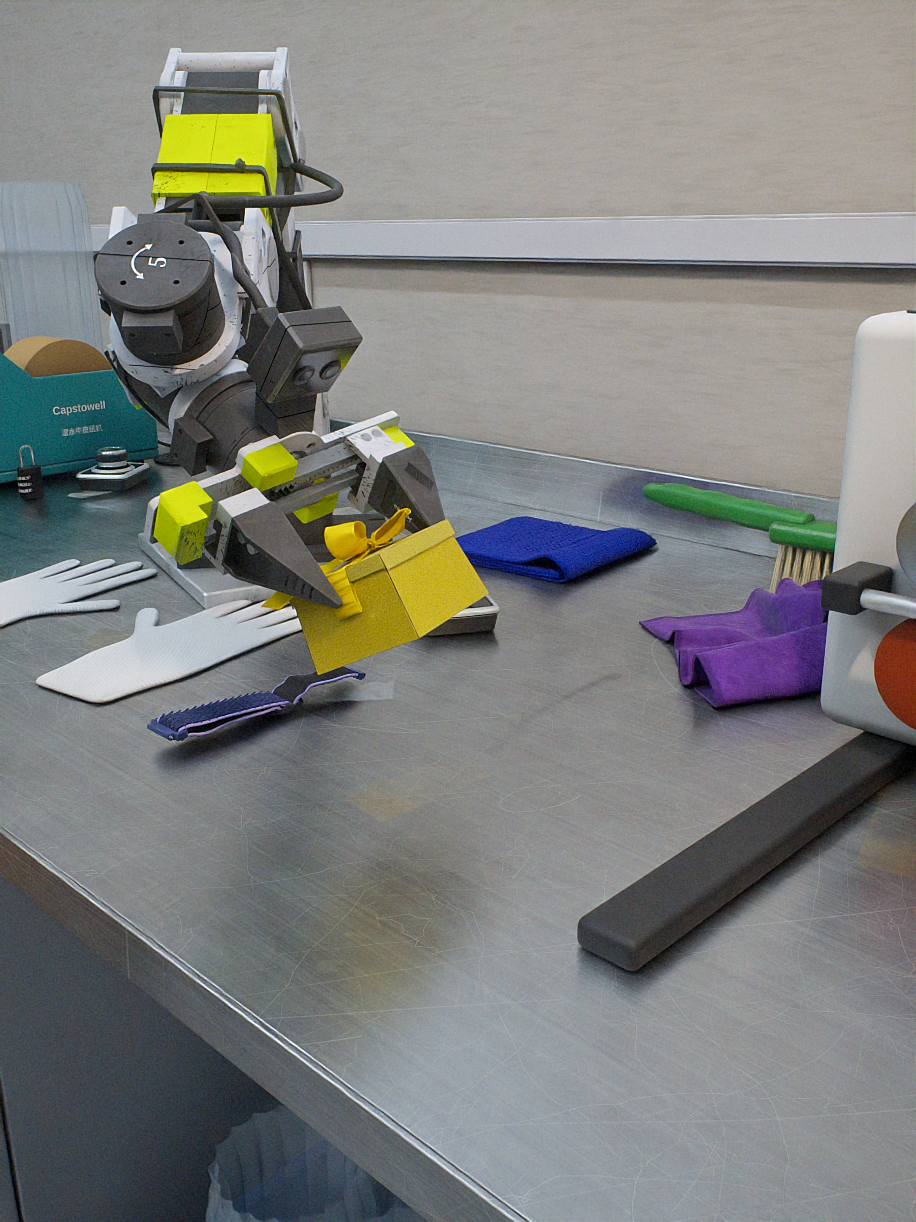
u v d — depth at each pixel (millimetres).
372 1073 400
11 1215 849
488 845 547
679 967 456
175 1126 943
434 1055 409
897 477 577
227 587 895
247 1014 432
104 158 1628
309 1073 406
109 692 720
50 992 830
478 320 1206
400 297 1279
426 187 1214
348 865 531
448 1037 418
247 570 571
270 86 735
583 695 720
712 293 1008
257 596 901
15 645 817
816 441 972
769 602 797
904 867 525
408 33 1182
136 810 583
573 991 442
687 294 1025
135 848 547
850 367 936
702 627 808
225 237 593
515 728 674
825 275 933
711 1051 409
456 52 1144
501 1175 357
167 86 729
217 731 674
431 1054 409
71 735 670
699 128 980
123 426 1394
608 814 575
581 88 1053
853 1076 397
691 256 991
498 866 529
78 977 844
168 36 1462
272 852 543
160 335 555
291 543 557
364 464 628
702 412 1043
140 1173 927
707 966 456
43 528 1136
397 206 1250
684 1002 435
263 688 736
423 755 641
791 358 970
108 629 847
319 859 536
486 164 1151
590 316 1105
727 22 941
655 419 1080
